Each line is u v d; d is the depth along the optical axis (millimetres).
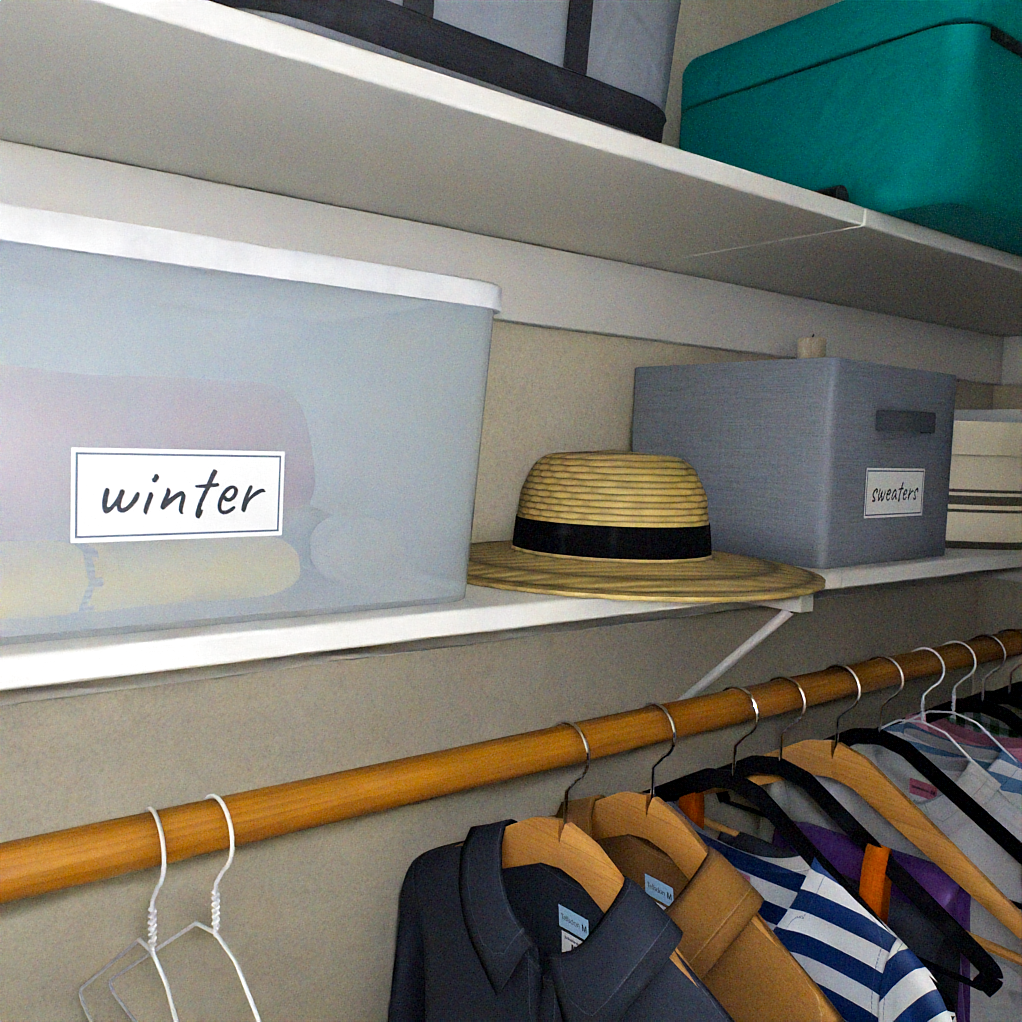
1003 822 1063
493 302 702
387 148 753
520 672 1162
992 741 1237
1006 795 1068
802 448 1004
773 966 741
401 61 654
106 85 635
